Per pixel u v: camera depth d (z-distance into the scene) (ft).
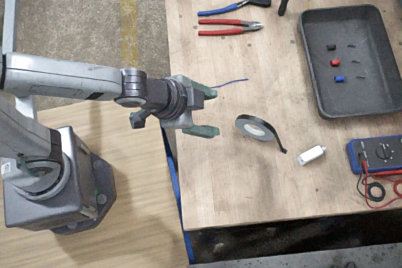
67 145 2.784
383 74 3.331
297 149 3.122
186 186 3.027
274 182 3.028
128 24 7.100
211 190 3.013
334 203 2.964
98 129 3.582
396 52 3.429
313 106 3.254
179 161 3.100
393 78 3.219
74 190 2.666
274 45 3.472
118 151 3.503
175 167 6.123
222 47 3.472
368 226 4.996
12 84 1.429
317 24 3.532
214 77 3.365
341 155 3.099
